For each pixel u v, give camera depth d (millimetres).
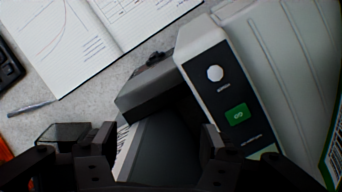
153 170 298
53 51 507
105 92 521
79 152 127
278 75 274
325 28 246
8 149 608
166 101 350
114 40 485
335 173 235
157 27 458
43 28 497
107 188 84
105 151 140
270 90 282
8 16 504
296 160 299
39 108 562
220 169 98
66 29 488
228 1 375
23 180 108
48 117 564
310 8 244
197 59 264
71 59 505
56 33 495
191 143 468
